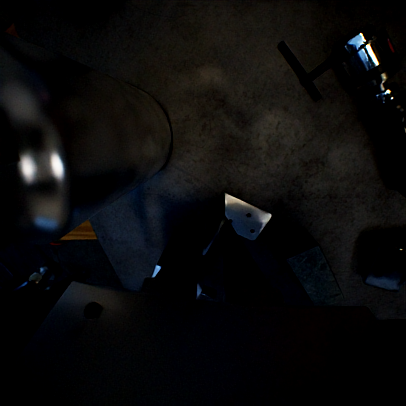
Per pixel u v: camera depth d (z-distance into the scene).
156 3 0.111
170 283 0.084
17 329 0.055
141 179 0.117
